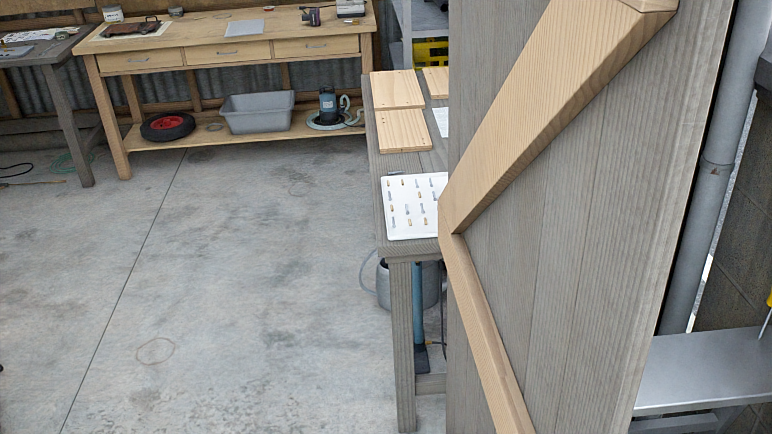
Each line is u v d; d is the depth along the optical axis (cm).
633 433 129.9
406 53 267.8
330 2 373.4
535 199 67.6
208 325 255.6
